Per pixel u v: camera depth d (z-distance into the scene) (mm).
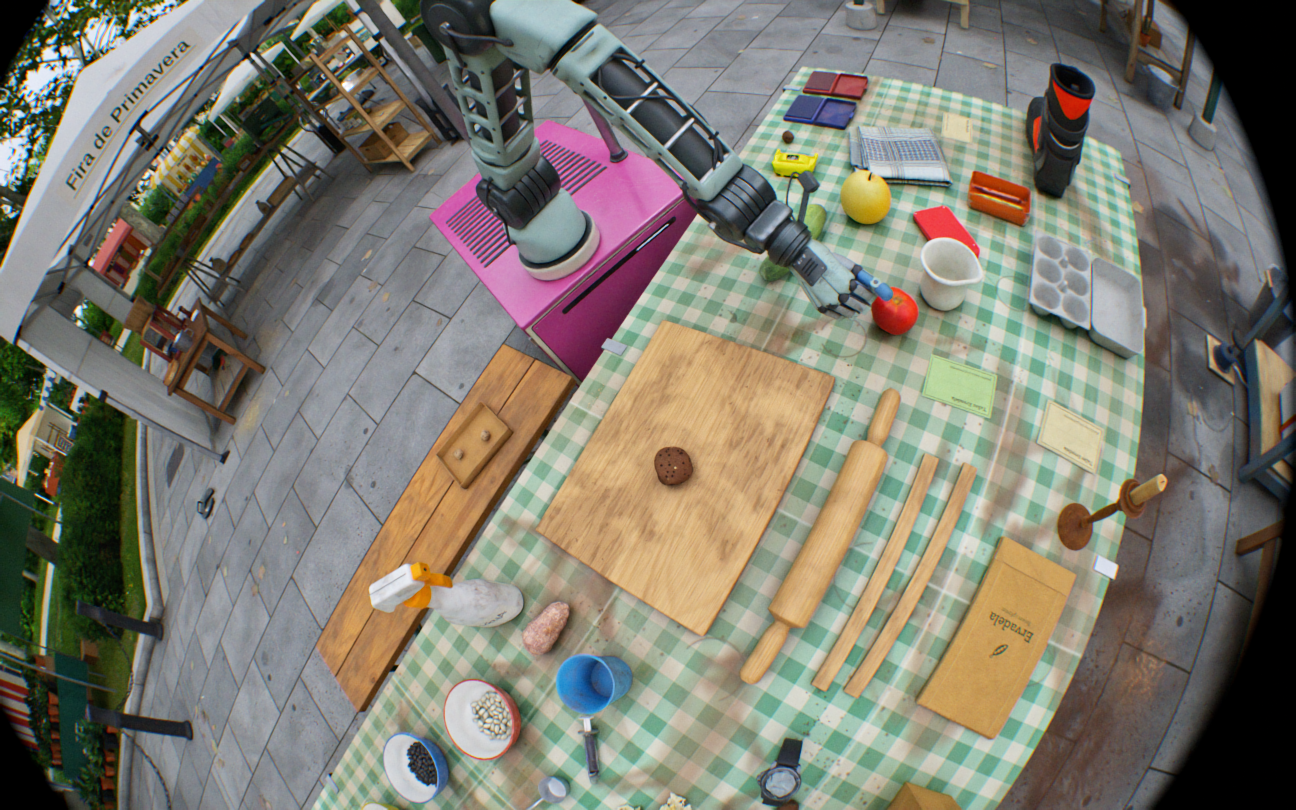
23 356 9048
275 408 2522
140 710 2027
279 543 1960
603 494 616
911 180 646
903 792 308
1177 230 838
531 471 695
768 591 496
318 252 3340
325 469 2032
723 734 435
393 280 2517
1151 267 889
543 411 1081
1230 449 528
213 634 1921
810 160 737
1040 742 598
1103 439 375
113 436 4335
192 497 2674
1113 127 1121
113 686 2238
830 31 2165
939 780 306
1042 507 391
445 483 1101
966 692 340
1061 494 384
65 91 2491
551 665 548
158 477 3284
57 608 5357
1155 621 544
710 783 409
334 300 2764
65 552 2158
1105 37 1294
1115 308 416
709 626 493
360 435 2022
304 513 1966
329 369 2402
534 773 481
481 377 1210
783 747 367
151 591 2328
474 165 2799
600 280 1025
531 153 752
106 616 1775
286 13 3312
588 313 1070
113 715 1180
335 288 2842
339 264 3004
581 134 1275
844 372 575
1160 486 204
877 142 700
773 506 524
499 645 586
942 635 389
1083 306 425
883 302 536
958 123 668
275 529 2020
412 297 2340
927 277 521
